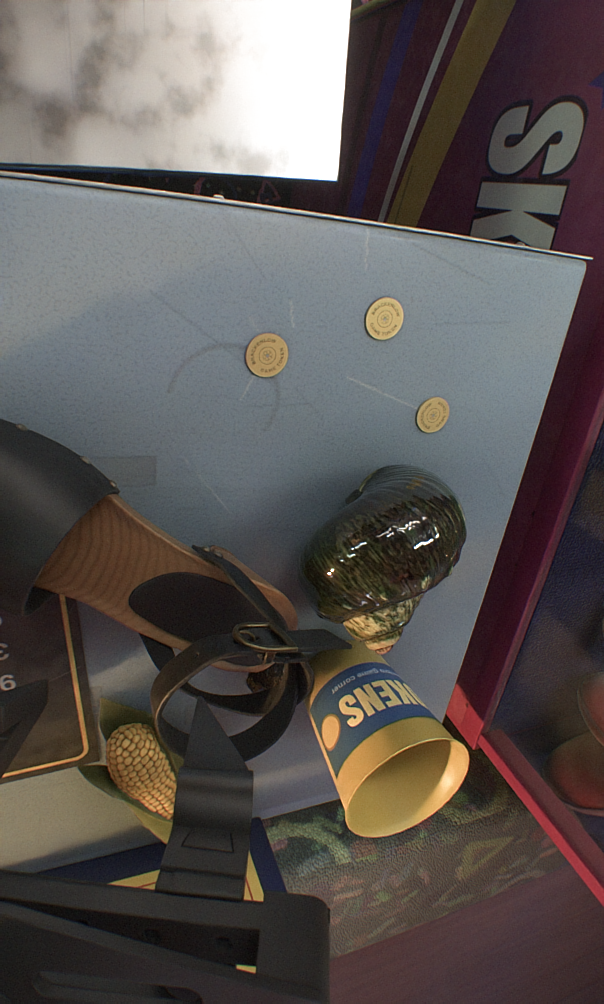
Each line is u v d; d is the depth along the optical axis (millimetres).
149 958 104
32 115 301
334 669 438
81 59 298
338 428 375
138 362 310
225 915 122
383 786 433
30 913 104
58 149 312
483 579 495
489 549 481
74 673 381
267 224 303
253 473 366
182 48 312
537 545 586
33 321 282
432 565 349
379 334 354
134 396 317
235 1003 106
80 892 123
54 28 287
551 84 535
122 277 288
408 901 725
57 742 401
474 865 750
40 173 985
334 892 643
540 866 840
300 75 340
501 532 477
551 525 568
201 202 289
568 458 546
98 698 399
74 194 265
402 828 410
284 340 335
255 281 314
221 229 296
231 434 349
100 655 384
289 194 1156
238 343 326
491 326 384
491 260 362
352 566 342
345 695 415
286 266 317
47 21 285
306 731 497
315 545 358
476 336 383
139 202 277
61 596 353
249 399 343
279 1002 105
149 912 121
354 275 333
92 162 321
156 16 301
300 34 330
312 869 624
